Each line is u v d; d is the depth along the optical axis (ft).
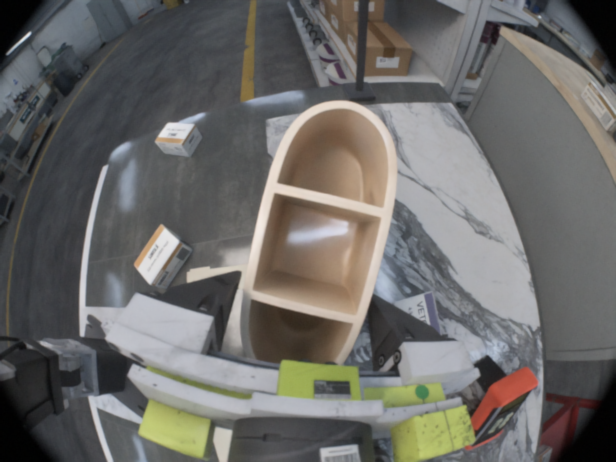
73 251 4.332
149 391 0.213
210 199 1.348
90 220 1.439
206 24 8.651
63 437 2.156
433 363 0.305
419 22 2.330
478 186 1.209
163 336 0.265
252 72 5.870
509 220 1.107
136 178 1.503
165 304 0.311
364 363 0.948
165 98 6.023
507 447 0.573
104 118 6.450
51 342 0.534
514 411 0.520
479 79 2.537
